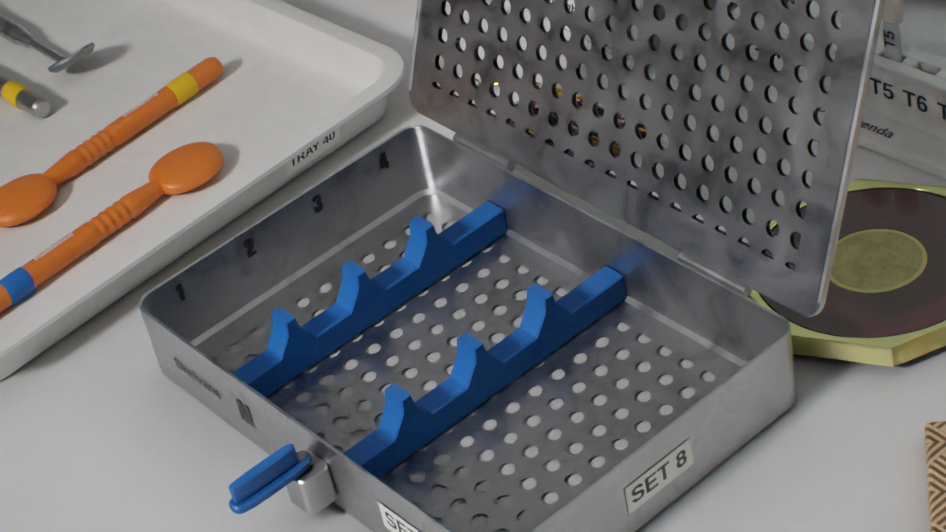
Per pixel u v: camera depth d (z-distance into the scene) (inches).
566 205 31.13
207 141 36.16
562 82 30.78
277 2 37.97
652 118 29.54
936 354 29.17
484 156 32.26
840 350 29.12
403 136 33.35
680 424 27.21
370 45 36.28
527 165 31.69
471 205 33.40
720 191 28.82
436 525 26.45
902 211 31.17
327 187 32.70
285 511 29.00
